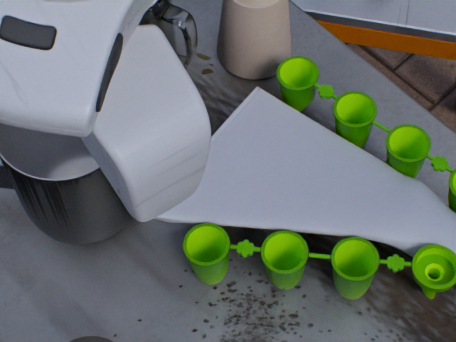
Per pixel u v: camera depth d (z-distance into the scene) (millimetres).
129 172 399
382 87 722
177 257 650
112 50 351
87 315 629
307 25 754
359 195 618
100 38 347
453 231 601
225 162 639
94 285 640
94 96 345
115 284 640
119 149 395
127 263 648
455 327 622
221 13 695
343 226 604
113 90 403
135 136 398
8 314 630
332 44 744
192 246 618
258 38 684
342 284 596
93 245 655
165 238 658
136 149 398
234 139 651
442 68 1772
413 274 582
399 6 1012
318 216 608
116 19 348
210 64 734
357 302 633
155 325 625
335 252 592
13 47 342
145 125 400
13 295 637
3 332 623
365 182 626
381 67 1773
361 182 626
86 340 568
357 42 1043
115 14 348
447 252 587
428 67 1774
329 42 745
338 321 626
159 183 418
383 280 641
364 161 641
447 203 671
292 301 633
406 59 1787
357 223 604
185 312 630
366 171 634
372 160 643
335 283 610
